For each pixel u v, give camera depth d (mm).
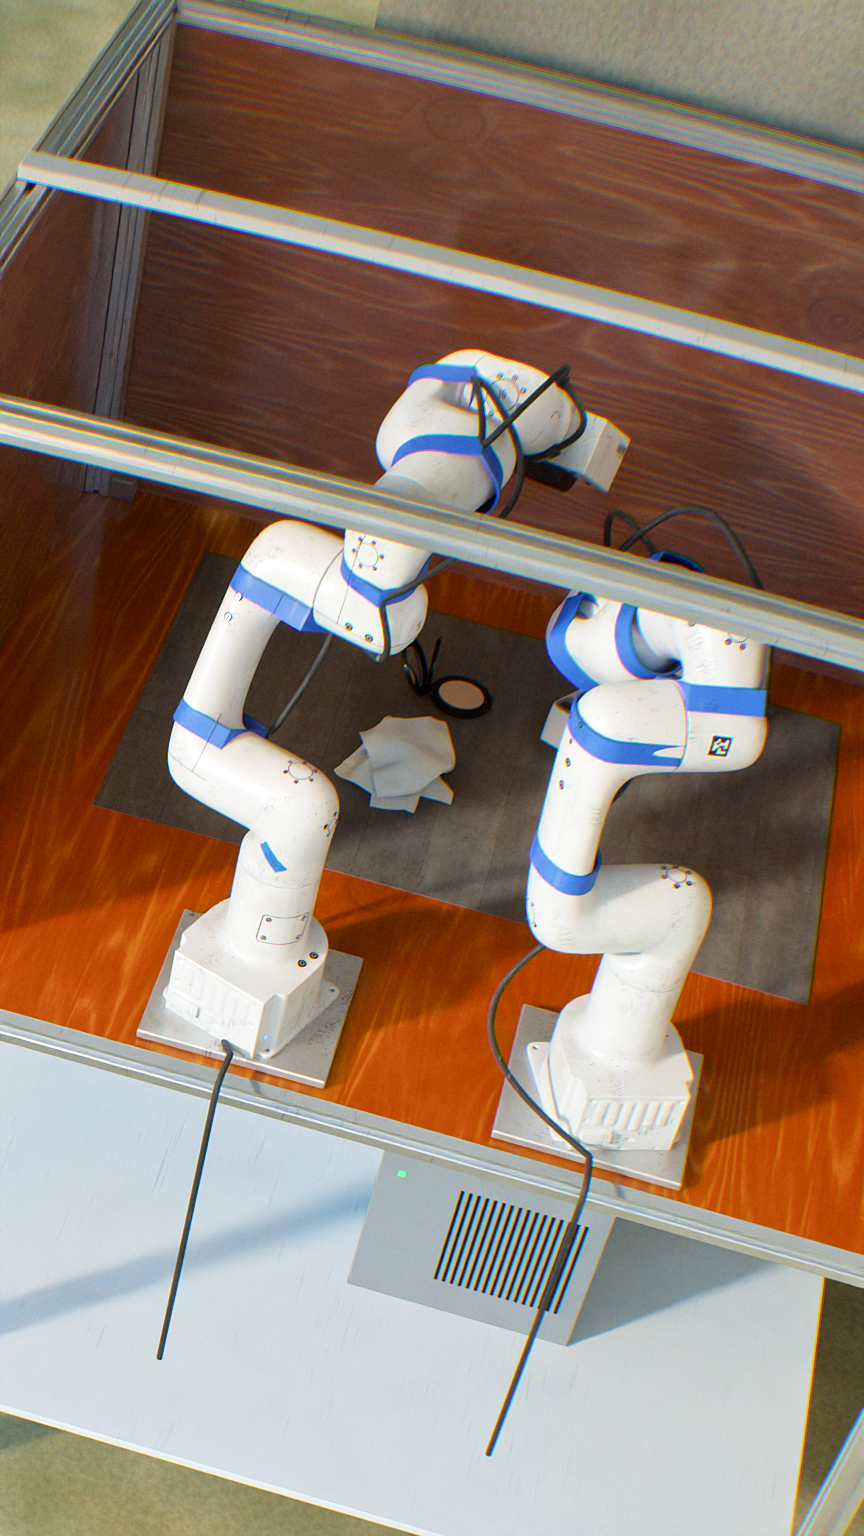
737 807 2983
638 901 2419
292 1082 2627
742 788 3007
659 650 2378
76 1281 3305
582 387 3014
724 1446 3219
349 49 2789
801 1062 2714
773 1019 2753
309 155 2915
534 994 2744
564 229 2885
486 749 3007
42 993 2679
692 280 2879
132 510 3263
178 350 3139
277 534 2441
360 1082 2636
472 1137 2599
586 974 2772
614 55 2818
